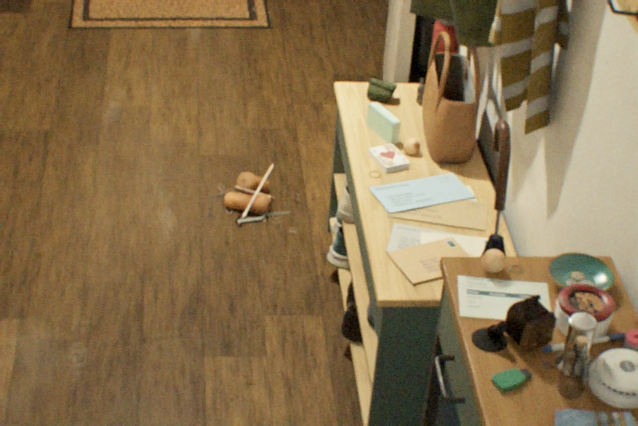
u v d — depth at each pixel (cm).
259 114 409.9
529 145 279.0
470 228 283.4
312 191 375.4
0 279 331.1
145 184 372.4
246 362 311.5
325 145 397.0
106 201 363.9
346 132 314.2
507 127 238.6
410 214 286.0
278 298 333.0
